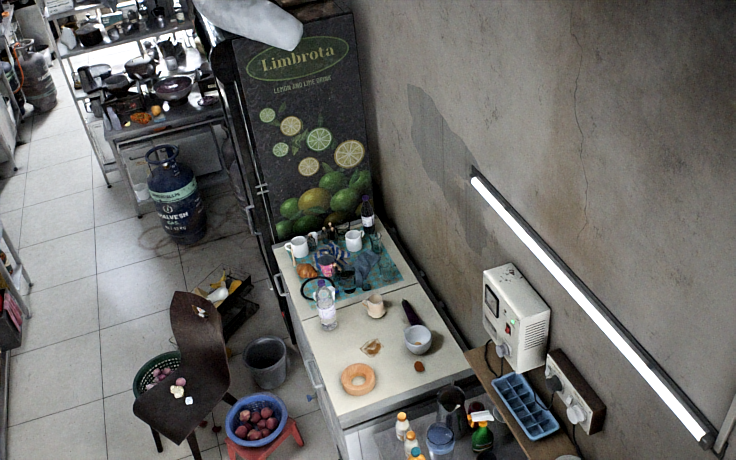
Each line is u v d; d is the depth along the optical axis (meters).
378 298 3.076
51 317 4.528
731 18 1.111
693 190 1.338
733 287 1.302
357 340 2.974
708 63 1.199
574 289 1.884
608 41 1.462
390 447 2.610
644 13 1.325
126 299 4.605
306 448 3.557
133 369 4.100
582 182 1.728
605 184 1.631
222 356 3.283
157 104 5.178
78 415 3.853
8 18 7.141
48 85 6.916
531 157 1.953
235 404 3.428
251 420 3.415
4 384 3.915
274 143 3.233
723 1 1.116
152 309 4.504
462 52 2.203
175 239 5.021
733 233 1.261
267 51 2.962
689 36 1.224
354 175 3.506
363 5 3.099
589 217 1.744
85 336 4.358
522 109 1.923
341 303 3.165
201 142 5.300
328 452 3.527
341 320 3.079
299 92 3.127
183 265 4.837
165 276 4.759
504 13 1.865
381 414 2.704
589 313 1.826
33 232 5.326
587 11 1.503
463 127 2.373
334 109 3.242
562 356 2.108
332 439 3.441
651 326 1.616
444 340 2.929
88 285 4.757
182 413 3.297
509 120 2.019
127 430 3.746
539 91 1.804
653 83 1.361
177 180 4.693
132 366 4.120
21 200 5.714
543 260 2.001
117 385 4.010
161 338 4.285
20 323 4.221
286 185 3.393
